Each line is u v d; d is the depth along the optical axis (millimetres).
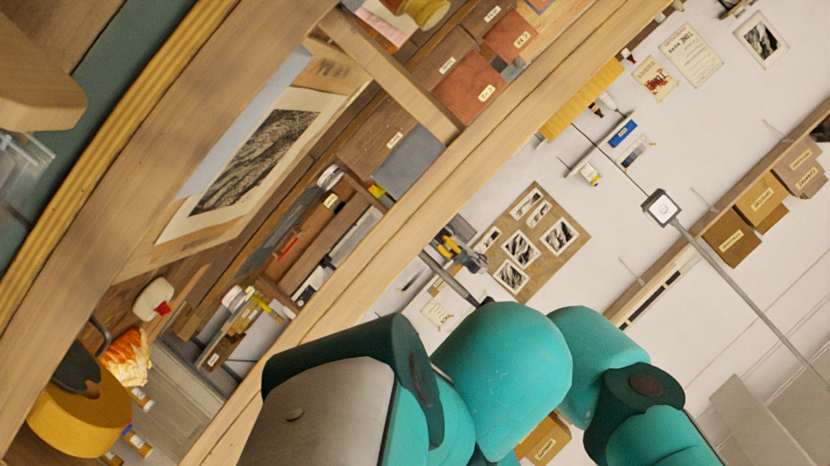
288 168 1307
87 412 779
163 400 5036
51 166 677
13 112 330
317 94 1072
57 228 668
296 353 93
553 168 5578
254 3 636
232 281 2535
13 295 681
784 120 5671
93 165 655
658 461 140
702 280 6004
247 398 756
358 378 83
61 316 701
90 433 776
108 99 667
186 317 5222
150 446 4121
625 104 5490
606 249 5829
